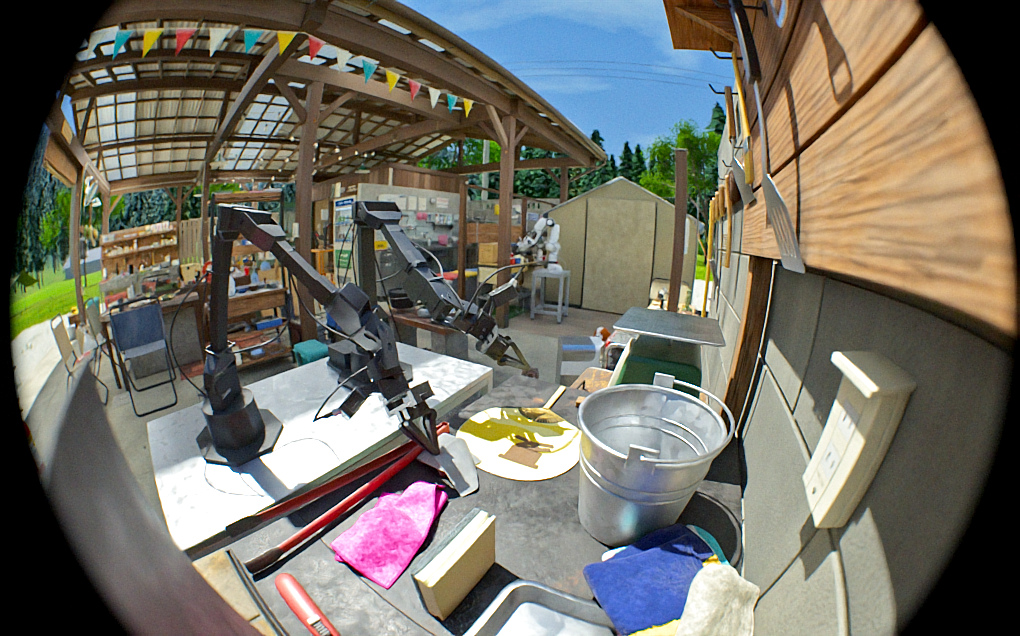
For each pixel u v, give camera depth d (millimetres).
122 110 1333
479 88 2915
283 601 188
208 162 3354
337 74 2215
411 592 258
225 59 1639
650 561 249
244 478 363
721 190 1065
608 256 4857
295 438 508
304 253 2429
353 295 468
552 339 3738
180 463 319
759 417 455
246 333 2189
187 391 1700
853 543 88
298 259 447
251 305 2181
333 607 209
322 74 2083
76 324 1579
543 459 529
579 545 344
